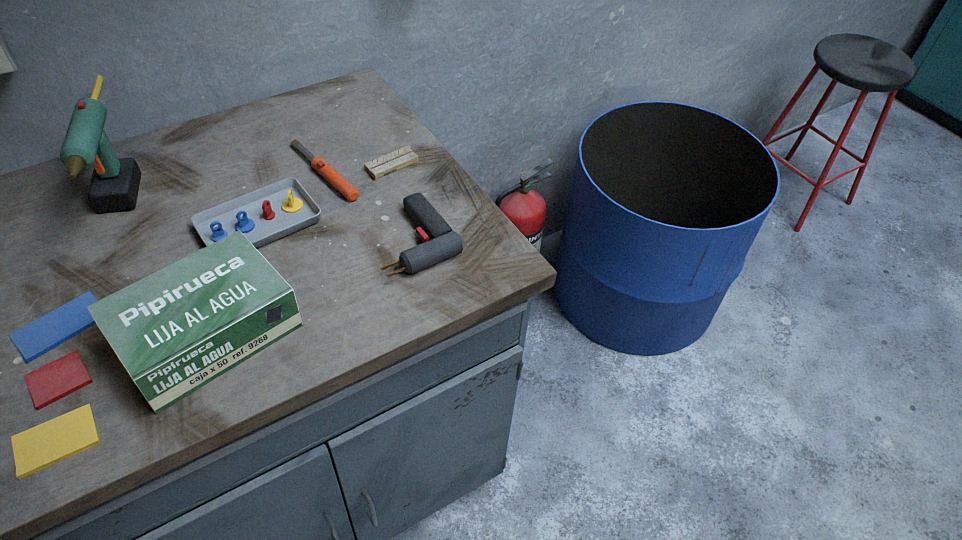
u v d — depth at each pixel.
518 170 2.075
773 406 2.001
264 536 1.225
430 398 1.211
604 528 1.739
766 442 1.921
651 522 1.755
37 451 0.875
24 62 1.129
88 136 1.051
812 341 2.167
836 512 1.793
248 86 1.384
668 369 2.073
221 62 1.317
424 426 1.277
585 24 1.798
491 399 1.363
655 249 1.735
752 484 1.835
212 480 1.034
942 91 2.896
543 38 1.749
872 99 3.106
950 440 1.949
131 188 1.166
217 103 1.372
